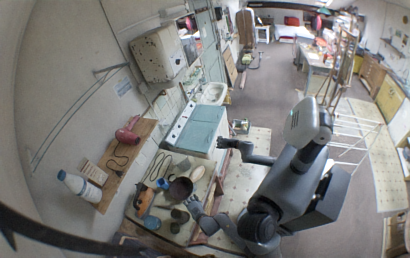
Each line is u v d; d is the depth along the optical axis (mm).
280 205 354
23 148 314
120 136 735
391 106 1356
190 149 1205
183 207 915
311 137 237
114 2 597
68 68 494
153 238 804
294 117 306
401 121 1067
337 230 1029
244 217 389
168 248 749
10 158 130
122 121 904
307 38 2671
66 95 517
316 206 324
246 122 2129
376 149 1409
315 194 374
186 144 1248
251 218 366
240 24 3330
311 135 235
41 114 401
